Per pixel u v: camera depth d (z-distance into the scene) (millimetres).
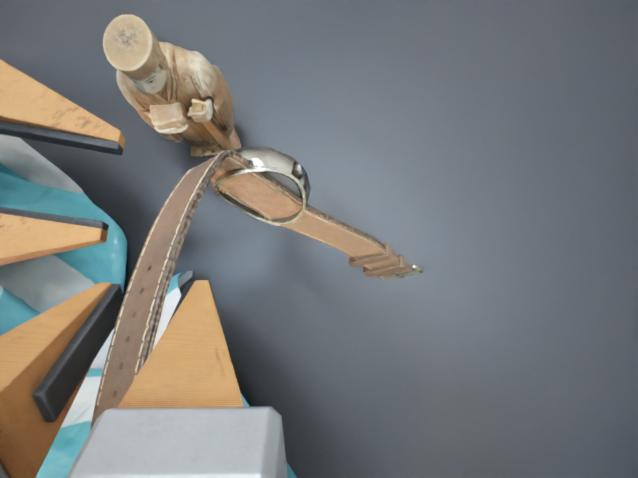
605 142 225
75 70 245
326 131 233
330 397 217
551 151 226
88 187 237
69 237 110
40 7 251
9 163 205
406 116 232
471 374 215
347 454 214
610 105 227
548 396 212
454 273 221
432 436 213
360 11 240
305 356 220
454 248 223
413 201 226
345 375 218
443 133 230
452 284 221
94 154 239
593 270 218
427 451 212
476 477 209
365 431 215
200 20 245
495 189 225
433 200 226
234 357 222
